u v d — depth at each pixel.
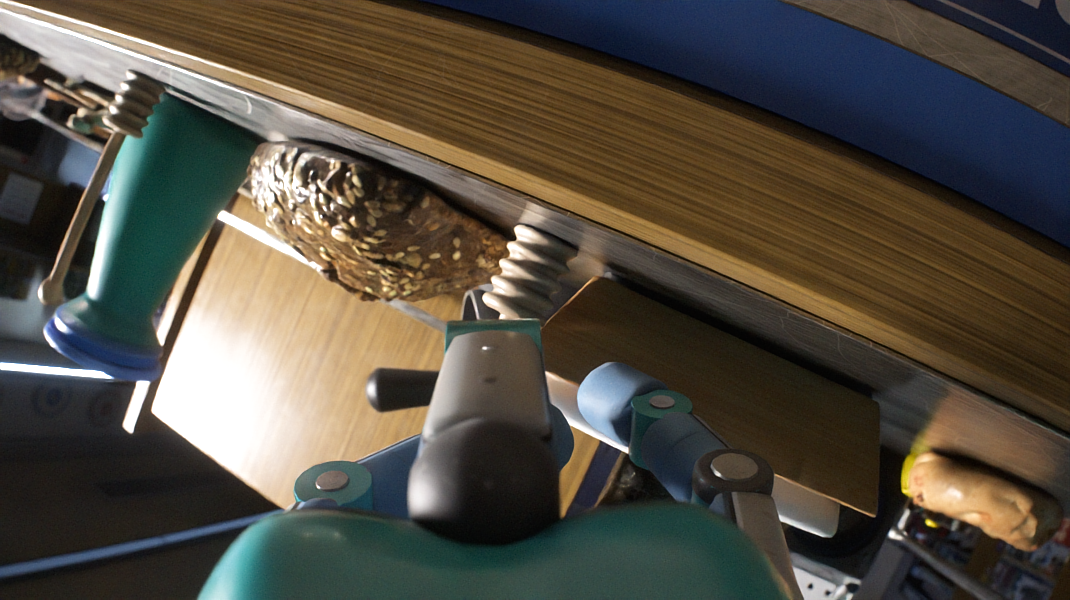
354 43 0.151
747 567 0.054
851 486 0.187
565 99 0.138
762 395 0.197
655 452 0.132
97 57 0.248
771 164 0.127
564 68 0.139
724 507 0.106
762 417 0.195
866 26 0.156
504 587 0.051
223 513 3.662
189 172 0.282
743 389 0.198
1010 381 0.112
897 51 0.130
